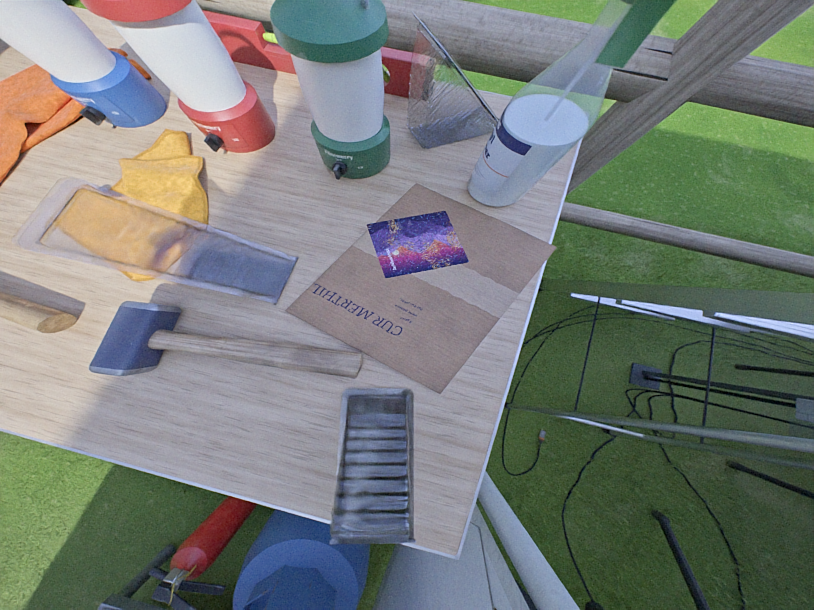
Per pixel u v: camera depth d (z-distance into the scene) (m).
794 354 1.045
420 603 0.554
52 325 0.267
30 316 0.257
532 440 0.947
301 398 0.271
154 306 0.256
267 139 0.341
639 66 0.393
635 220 0.783
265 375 0.276
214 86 0.261
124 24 0.205
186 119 0.358
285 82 0.378
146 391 0.270
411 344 0.282
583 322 1.058
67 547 0.841
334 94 0.222
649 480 0.922
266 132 0.334
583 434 0.940
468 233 0.318
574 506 0.897
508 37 0.398
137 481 0.891
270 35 0.340
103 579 0.823
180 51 0.226
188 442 0.259
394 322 0.288
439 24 0.402
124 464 0.255
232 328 0.288
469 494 0.252
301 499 0.248
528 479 0.916
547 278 1.106
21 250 0.306
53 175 0.332
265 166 0.341
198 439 0.259
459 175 0.344
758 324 0.477
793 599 0.833
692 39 0.356
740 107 0.412
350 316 0.288
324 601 0.510
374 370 0.279
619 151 0.537
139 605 0.670
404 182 0.339
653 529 0.885
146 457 0.255
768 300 0.409
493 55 0.420
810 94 0.379
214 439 0.260
